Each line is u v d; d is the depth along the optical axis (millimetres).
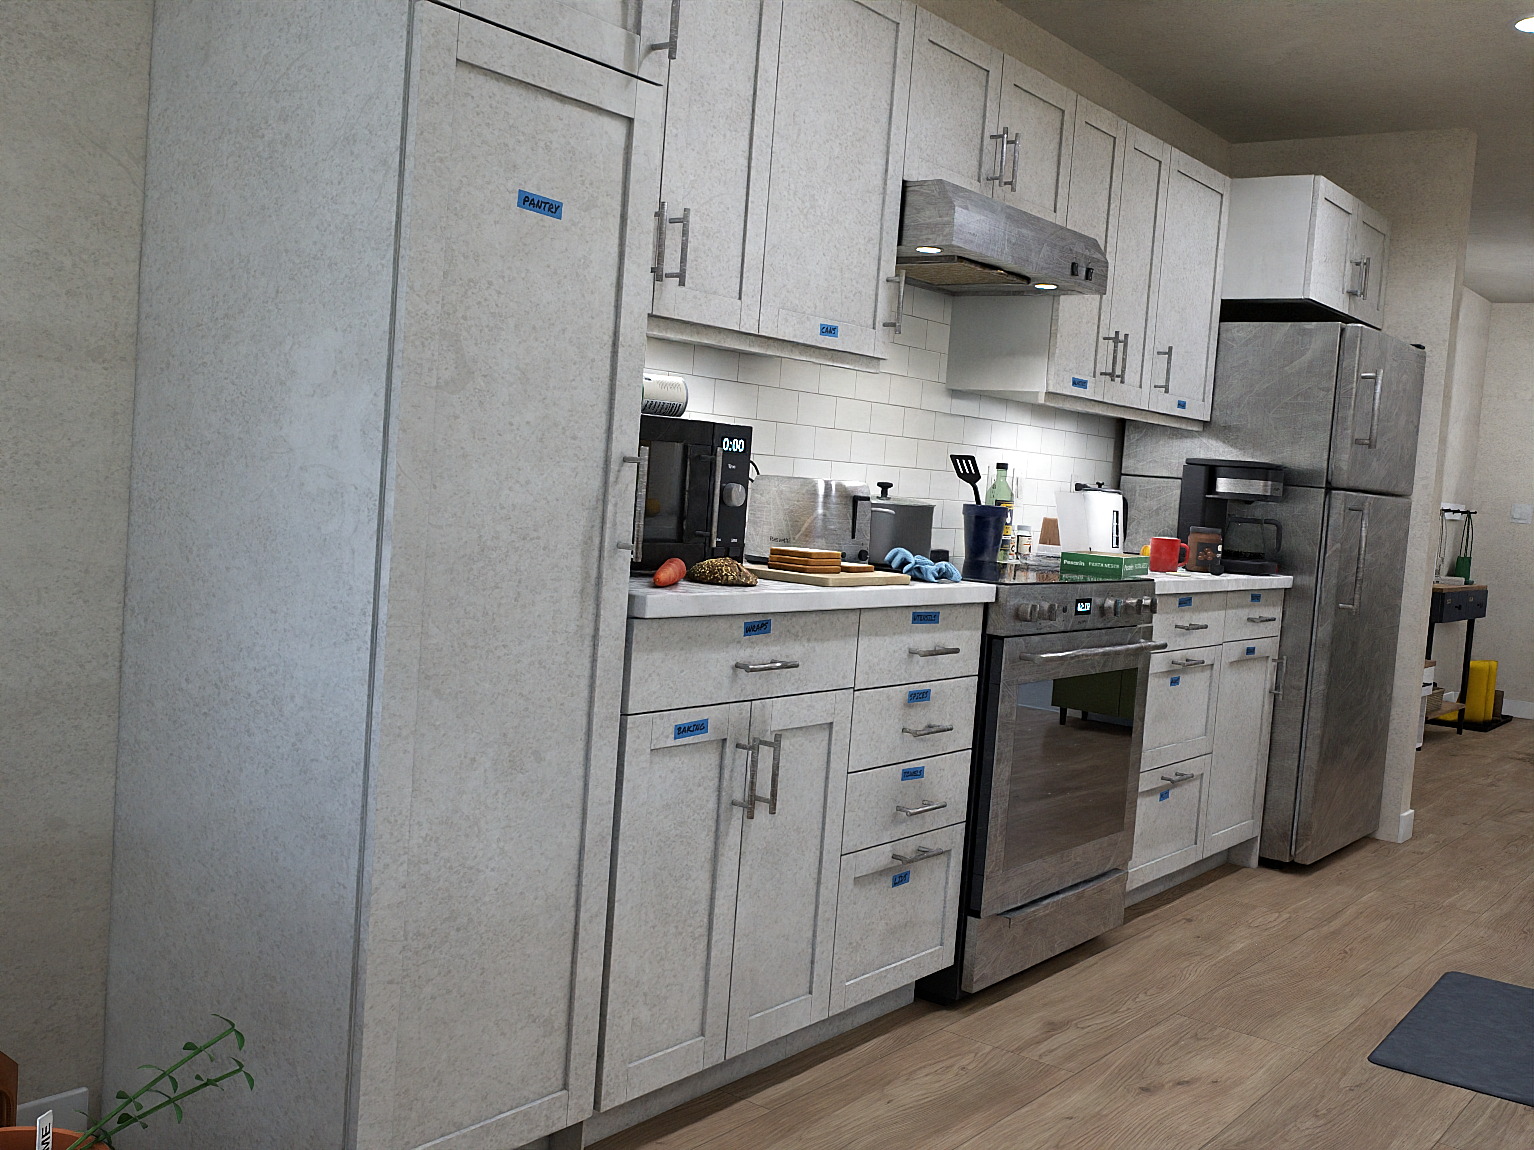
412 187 1863
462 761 2030
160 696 2200
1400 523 5002
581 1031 2260
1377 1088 2928
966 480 4000
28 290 2104
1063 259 3571
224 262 2096
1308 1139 2665
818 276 3039
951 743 3063
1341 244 4772
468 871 2058
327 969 1961
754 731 2530
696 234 2732
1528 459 8814
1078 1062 2950
